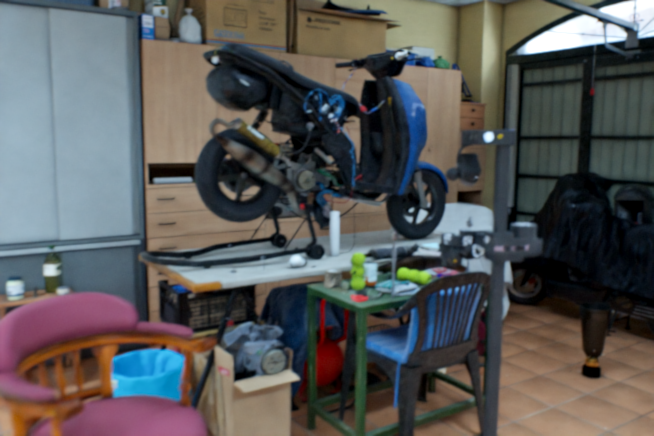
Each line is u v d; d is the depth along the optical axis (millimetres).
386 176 3478
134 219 3785
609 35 4689
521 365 3635
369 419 2912
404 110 3300
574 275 4395
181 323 2706
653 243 3855
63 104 3462
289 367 2678
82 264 3617
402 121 3280
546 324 4460
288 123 2994
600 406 3078
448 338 2549
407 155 3312
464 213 4590
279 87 2881
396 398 2518
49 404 1448
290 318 3094
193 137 3902
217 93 2848
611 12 4664
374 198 3454
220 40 3954
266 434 2645
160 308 2927
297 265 2814
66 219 3539
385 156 3518
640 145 4573
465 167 2052
